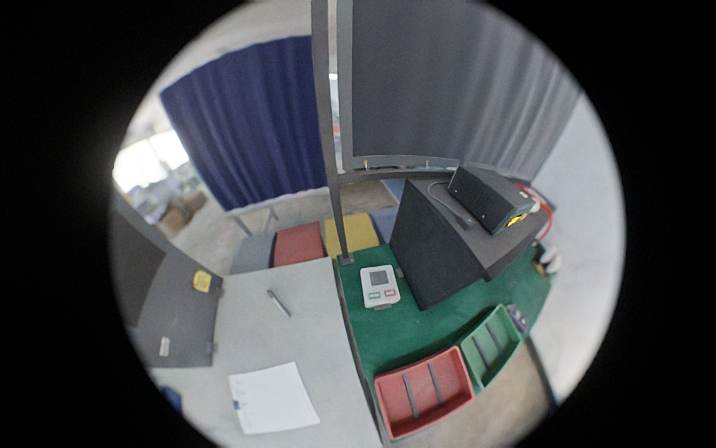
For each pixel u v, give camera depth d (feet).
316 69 0.361
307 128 1.919
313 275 1.597
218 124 1.150
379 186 7.839
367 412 0.634
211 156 1.424
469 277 0.657
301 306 1.325
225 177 1.850
